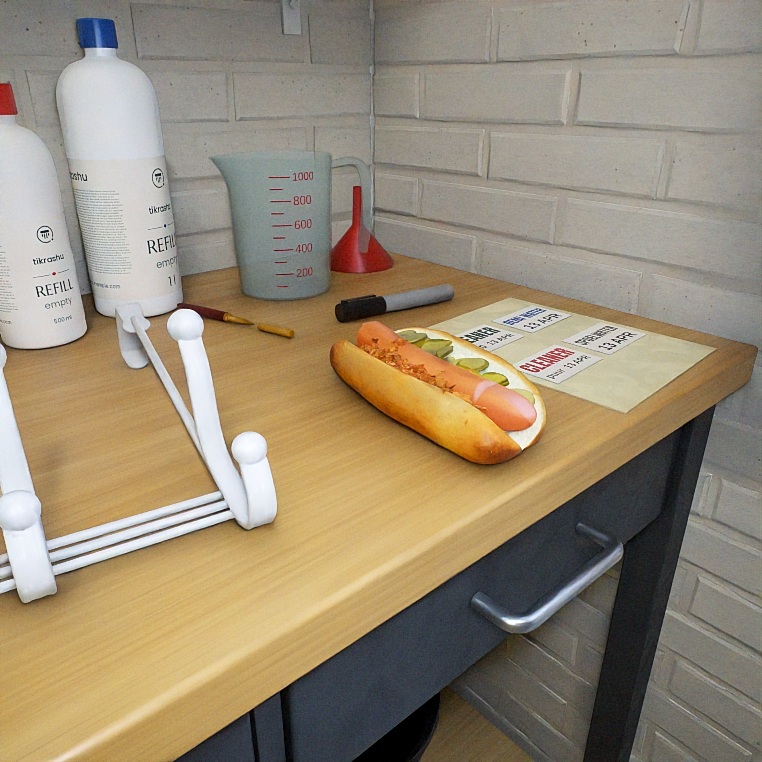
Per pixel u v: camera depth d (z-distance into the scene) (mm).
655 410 455
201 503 332
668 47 580
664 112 599
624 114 627
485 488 362
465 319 622
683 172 600
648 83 602
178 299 651
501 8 696
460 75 760
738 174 566
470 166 785
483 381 394
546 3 657
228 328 603
